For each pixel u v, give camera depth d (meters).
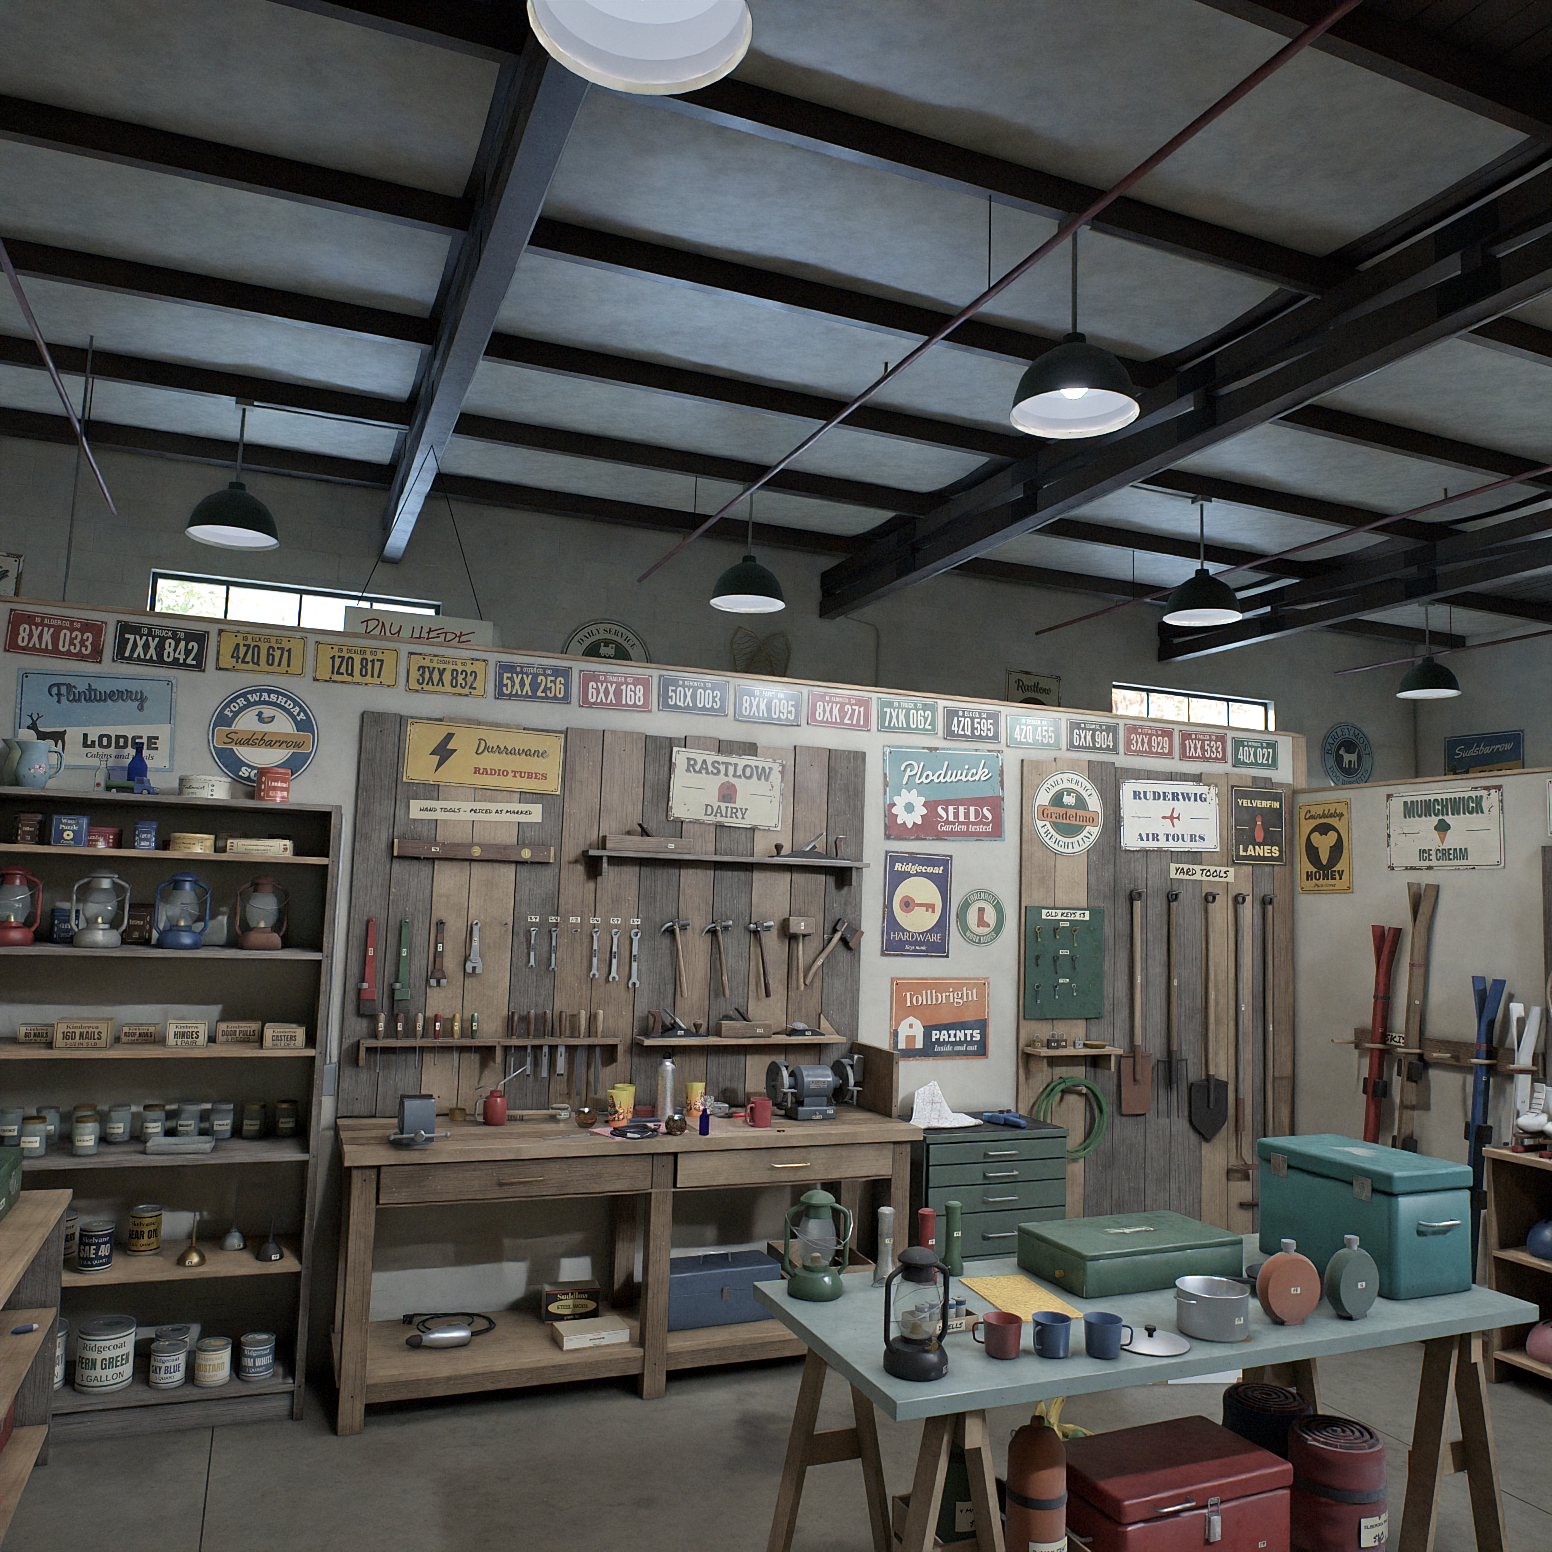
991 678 11.079
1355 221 5.095
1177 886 5.946
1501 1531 3.113
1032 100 4.406
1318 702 12.572
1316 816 6.122
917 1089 5.343
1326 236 5.232
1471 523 8.952
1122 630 11.686
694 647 10.016
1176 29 4.014
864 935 5.307
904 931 5.377
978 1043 5.472
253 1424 3.902
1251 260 5.269
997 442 7.618
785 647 10.301
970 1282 3.212
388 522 8.958
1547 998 4.881
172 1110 4.238
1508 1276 4.647
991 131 4.609
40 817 3.942
